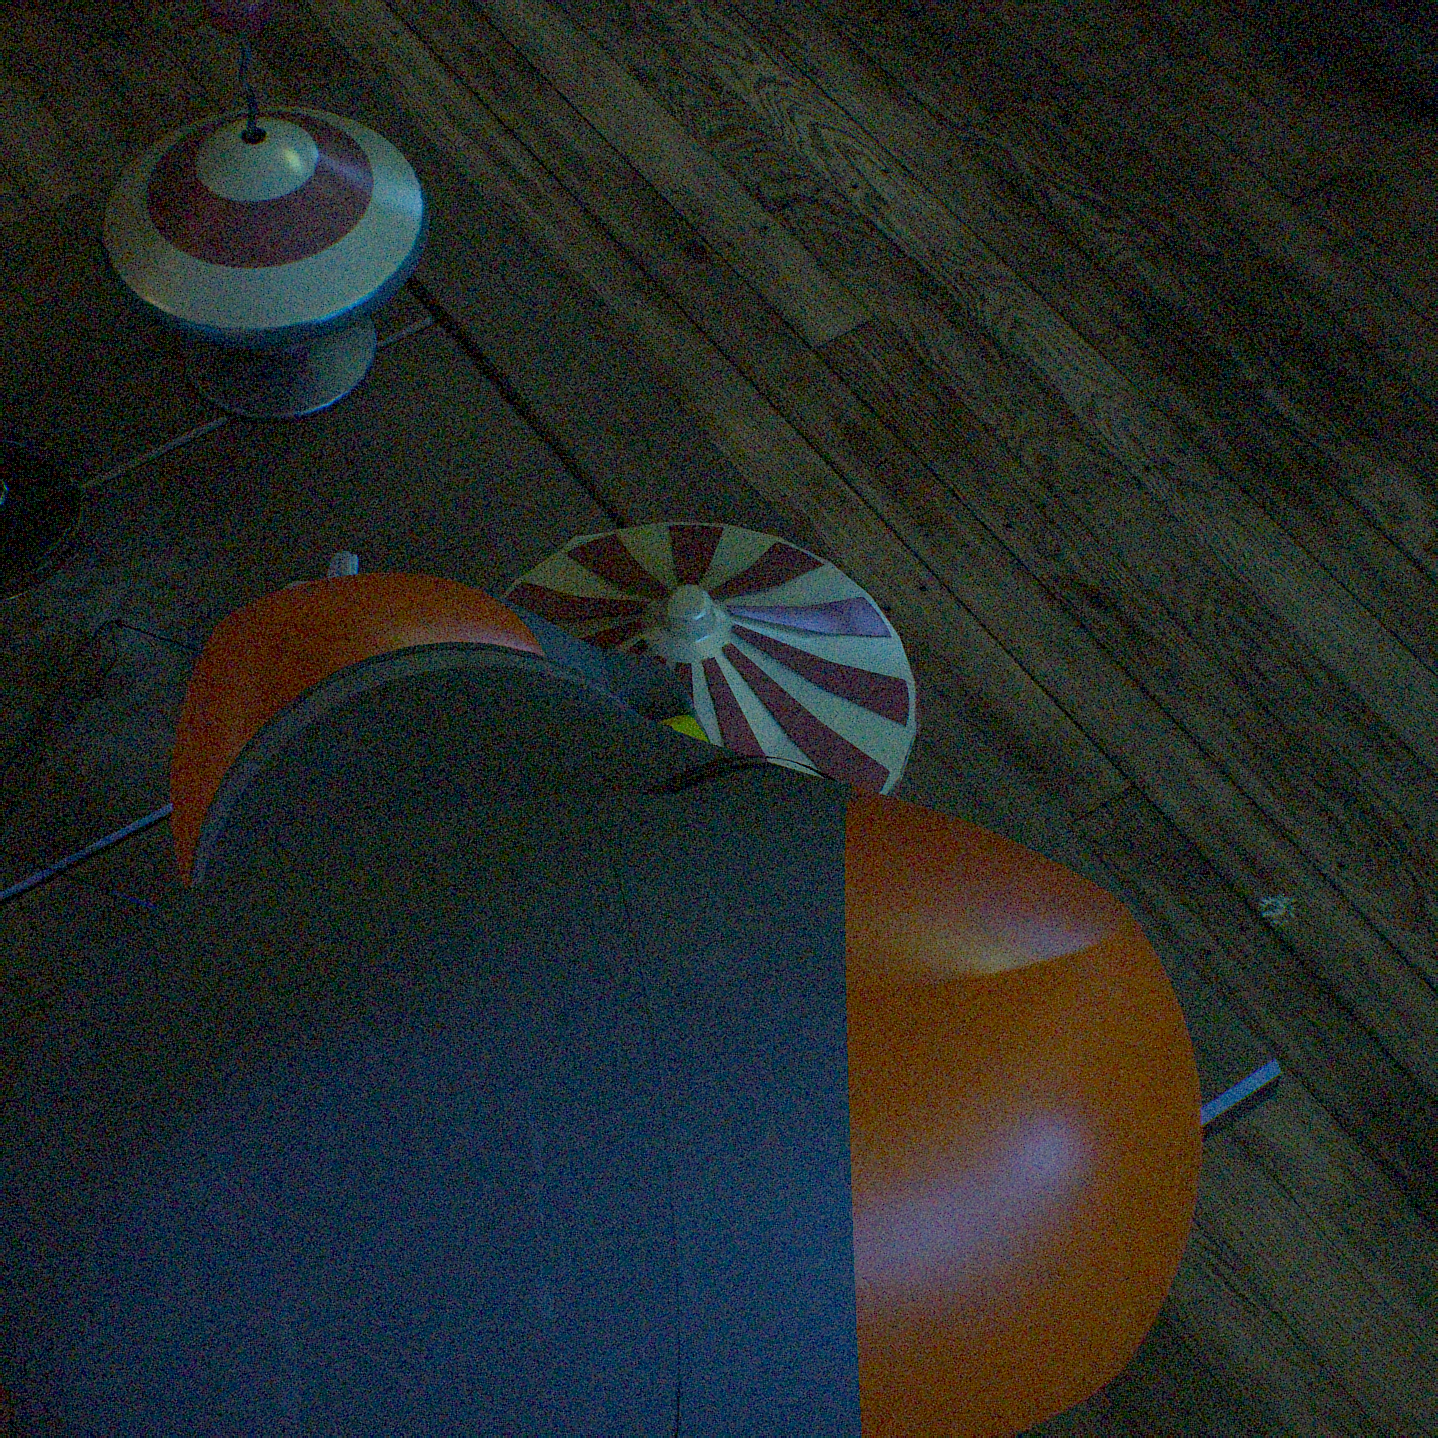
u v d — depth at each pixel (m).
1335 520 2.532
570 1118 0.500
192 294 1.458
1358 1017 2.232
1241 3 2.943
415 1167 0.497
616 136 2.801
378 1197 0.496
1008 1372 0.528
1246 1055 1.331
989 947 0.533
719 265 2.700
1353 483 2.558
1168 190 2.774
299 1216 0.497
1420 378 2.636
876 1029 0.516
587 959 0.514
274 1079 0.500
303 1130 0.498
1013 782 1.420
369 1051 0.501
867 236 2.727
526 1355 0.499
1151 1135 0.541
